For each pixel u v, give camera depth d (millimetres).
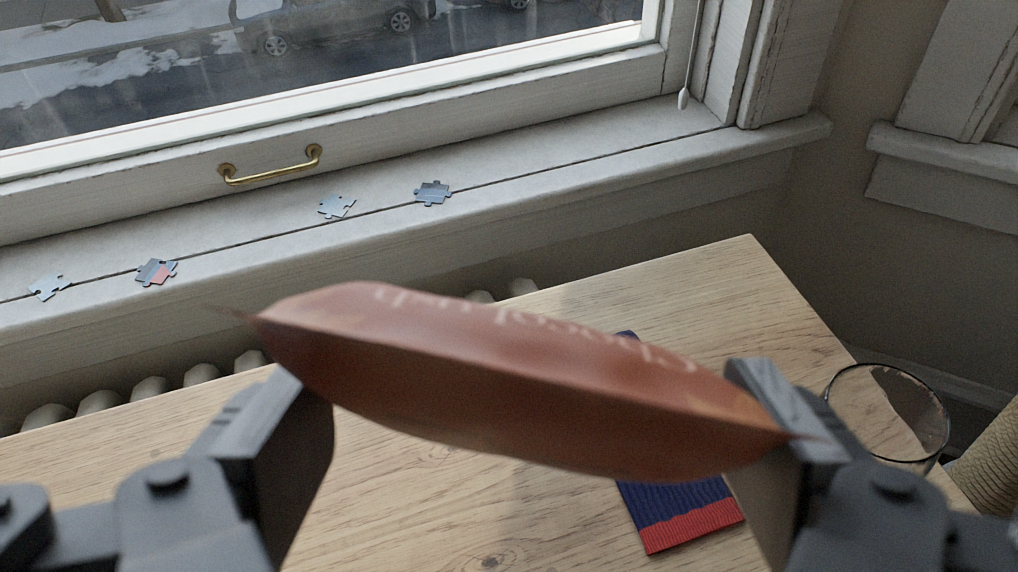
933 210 1015
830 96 988
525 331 104
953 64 869
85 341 870
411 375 98
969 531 85
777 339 620
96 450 575
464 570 498
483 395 98
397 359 95
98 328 861
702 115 992
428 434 115
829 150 1044
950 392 1236
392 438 571
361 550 511
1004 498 670
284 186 927
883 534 77
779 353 610
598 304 656
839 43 933
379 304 106
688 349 617
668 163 927
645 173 923
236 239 863
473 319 105
